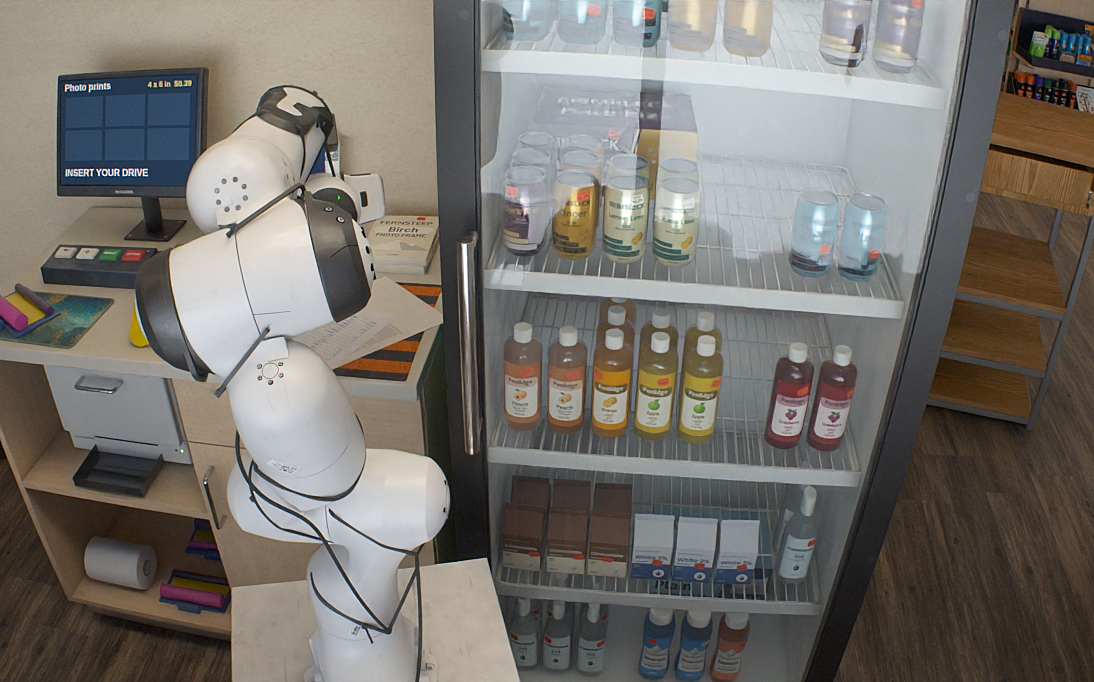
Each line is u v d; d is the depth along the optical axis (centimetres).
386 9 179.6
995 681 206.3
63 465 188.5
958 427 294.0
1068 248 414.2
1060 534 250.1
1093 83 502.5
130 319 166.2
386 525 99.5
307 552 180.0
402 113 191.7
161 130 177.4
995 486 269.0
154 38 185.1
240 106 193.0
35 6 181.3
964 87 107.1
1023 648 214.6
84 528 210.8
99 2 180.7
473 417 133.1
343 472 88.5
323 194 110.4
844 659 214.8
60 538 199.1
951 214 116.4
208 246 76.2
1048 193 251.4
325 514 98.9
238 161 80.2
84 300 171.0
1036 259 295.2
